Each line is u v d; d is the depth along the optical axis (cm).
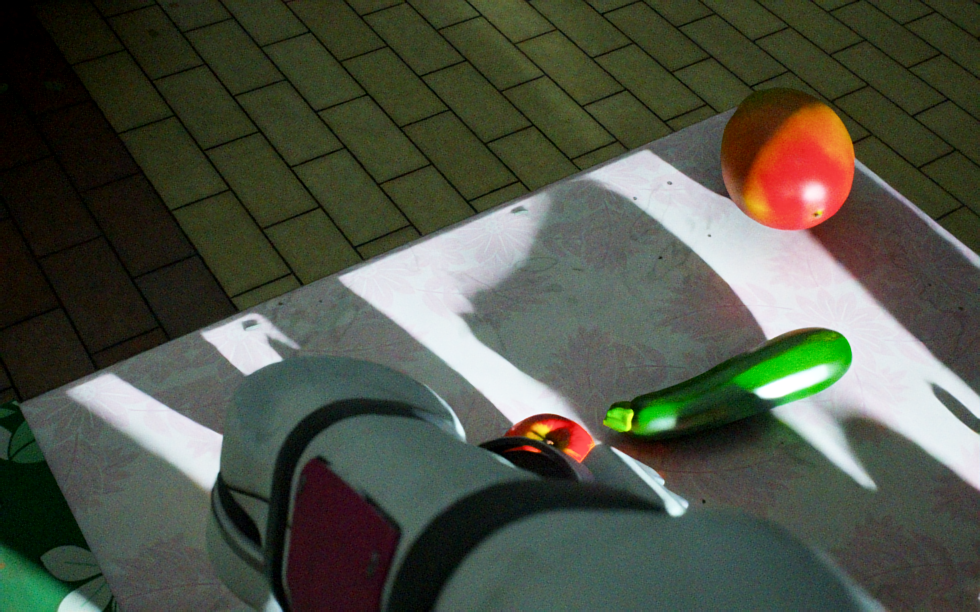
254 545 27.7
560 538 11.9
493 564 12.2
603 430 84.7
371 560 16.1
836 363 84.7
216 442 81.4
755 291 95.6
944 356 92.3
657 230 99.6
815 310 94.6
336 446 22.5
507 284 93.9
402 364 87.5
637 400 82.5
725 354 90.6
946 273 98.8
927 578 78.4
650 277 95.7
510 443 36.1
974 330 94.5
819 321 93.8
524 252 96.6
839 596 10.4
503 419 84.7
